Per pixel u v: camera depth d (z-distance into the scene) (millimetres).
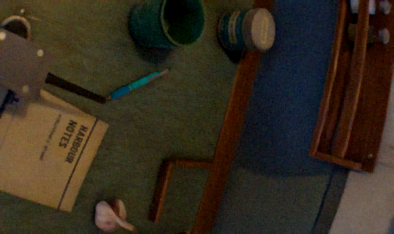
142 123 446
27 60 198
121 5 371
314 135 437
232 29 496
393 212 389
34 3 280
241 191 623
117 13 370
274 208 559
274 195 565
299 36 585
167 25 433
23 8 272
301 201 522
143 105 440
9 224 306
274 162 580
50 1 295
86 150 378
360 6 403
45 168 336
